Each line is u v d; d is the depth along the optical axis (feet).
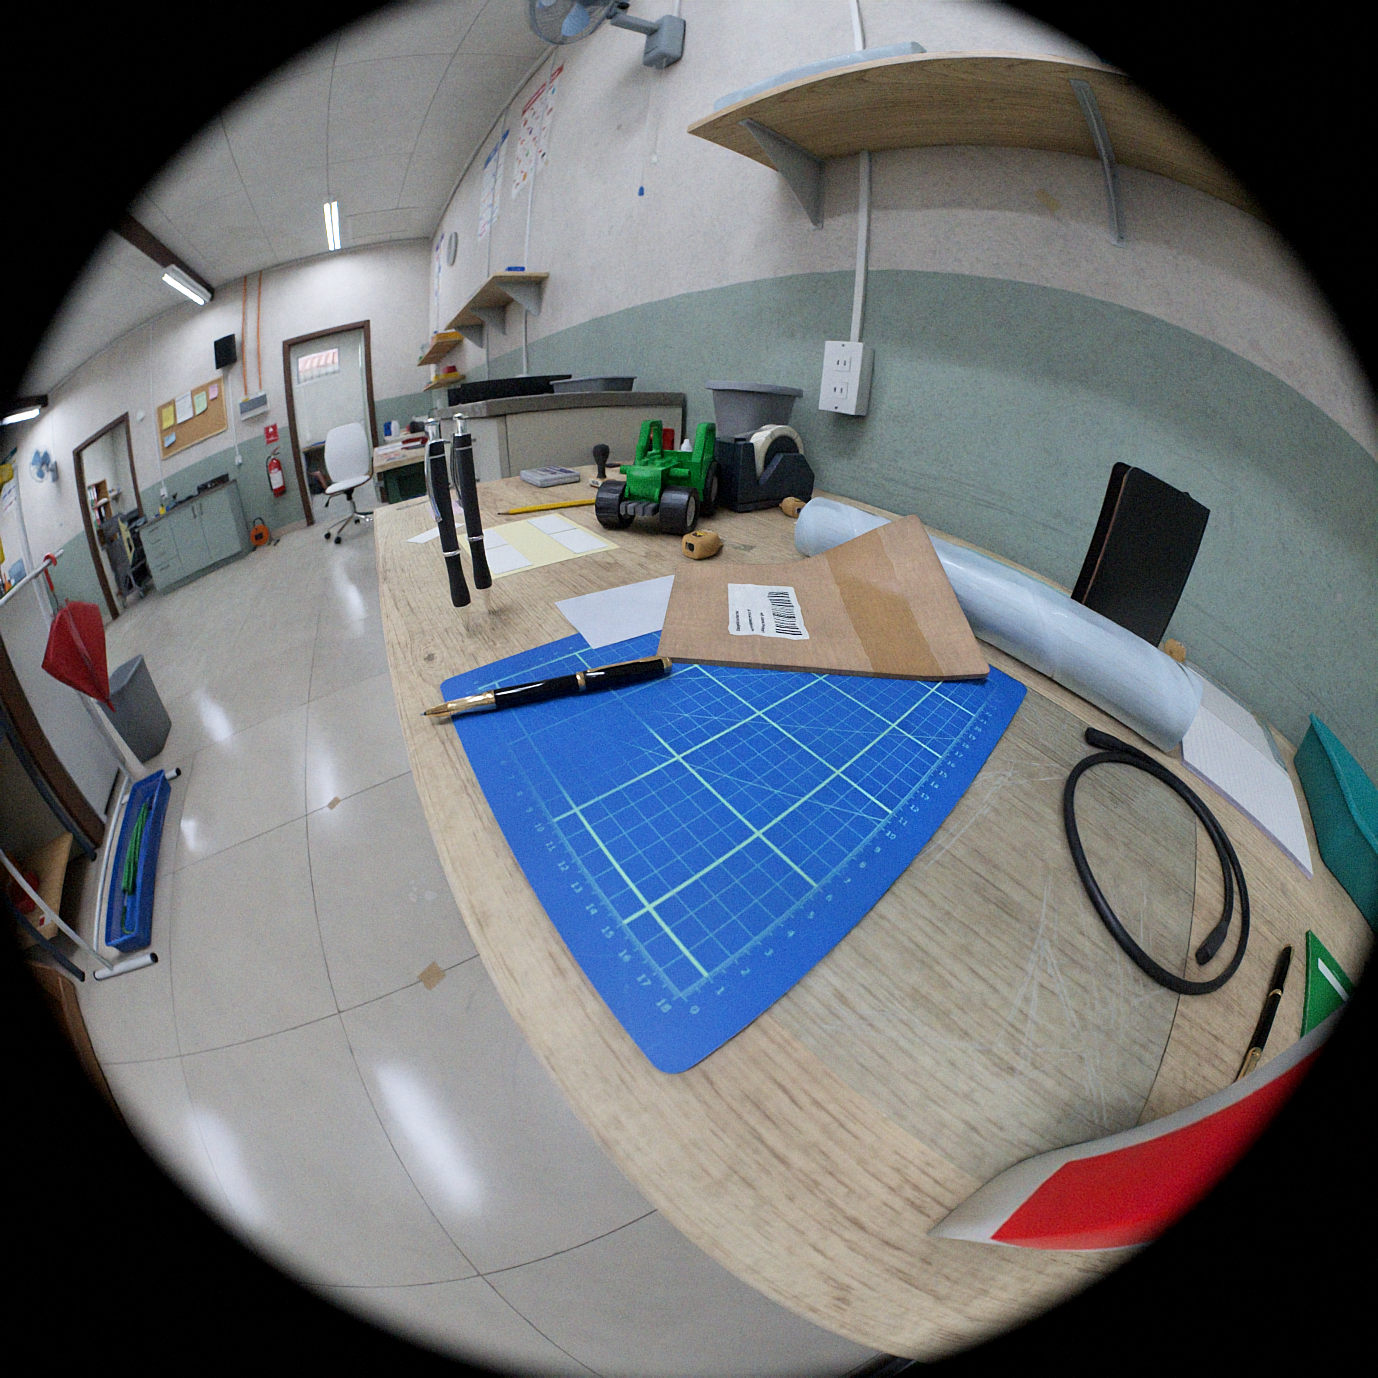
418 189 4.990
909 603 0.955
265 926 1.917
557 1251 0.728
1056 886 0.428
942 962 0.372
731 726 0.678
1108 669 0.694
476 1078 1.596
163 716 3.047
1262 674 0.742
